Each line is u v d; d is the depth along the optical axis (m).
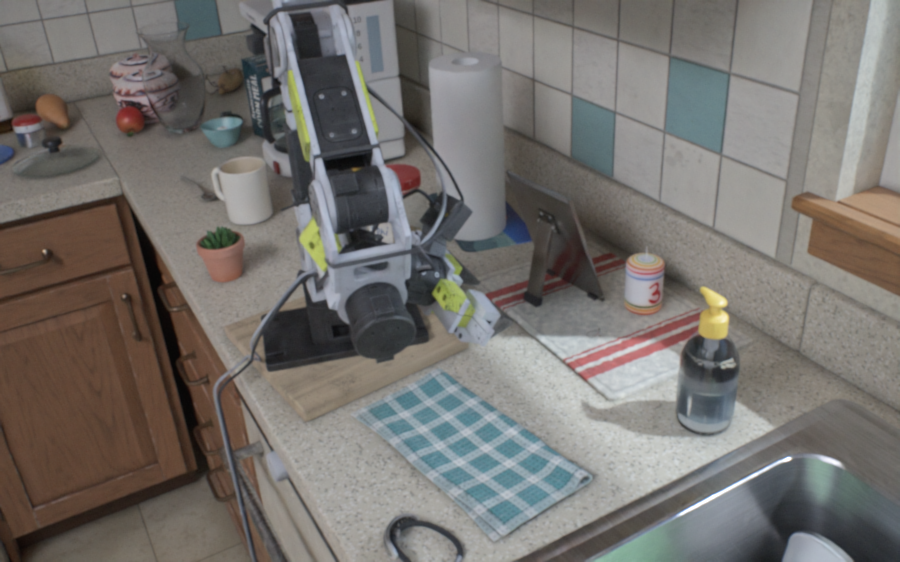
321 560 1.117
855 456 0.899
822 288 1.013
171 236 1.460
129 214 1.804
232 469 1.115
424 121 1.827
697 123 1.130
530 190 1.143
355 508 0.873
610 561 0.812
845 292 1.004
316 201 0.792
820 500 0.920
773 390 1.007
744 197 1.093
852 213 0.947
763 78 1.013
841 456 0.900
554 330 1.136
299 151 0.969
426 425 0.975
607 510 0.853
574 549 0.808
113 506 2.155
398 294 0.836
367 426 0.987
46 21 2.096
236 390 1.322
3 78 2.086
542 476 0.892
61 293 1.778
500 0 1.463
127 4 2.173
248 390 1.063
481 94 1.269
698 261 1.183
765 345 1.089
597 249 1.331
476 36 1.566
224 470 1.804
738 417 0.968
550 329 1.139
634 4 1.172
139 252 1.848
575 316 1.164
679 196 1.202
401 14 1.813
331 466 0.931
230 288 1.290
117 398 1.939
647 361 1.064
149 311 1.914
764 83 1.017
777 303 1.075
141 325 1.896
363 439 0.968
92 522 2.140
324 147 0.817
